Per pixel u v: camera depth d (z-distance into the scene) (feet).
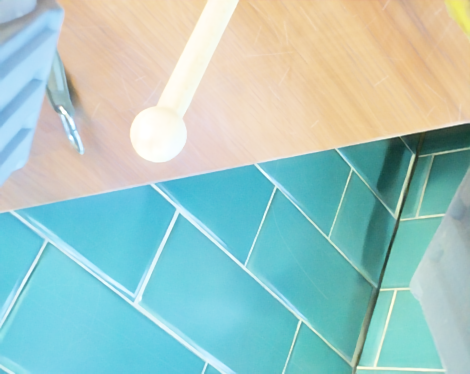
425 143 3.474
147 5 1.007
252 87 1.070
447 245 0.227
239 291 2.553
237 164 1.240
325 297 2.873
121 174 1.393
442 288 0.223
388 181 3.269
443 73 0.928
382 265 3.165
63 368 2.043
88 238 2.147
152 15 1.019
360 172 3.133
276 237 2.714
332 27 0.928
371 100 1.010
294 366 2.705
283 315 2.694
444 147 3.384
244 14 0.960
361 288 3.041
